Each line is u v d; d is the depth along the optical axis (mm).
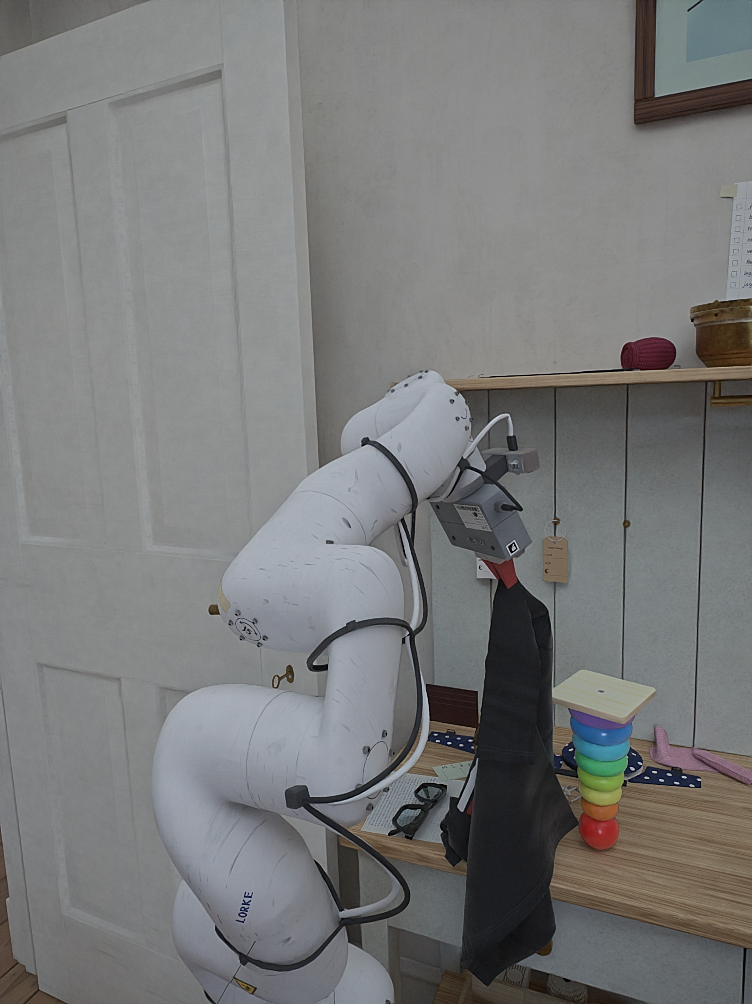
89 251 1245
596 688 939
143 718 1364
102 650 1386
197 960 575
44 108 1240
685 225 1114
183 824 485
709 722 1199
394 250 1315
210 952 561
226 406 1173
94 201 1222
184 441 1220
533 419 1242
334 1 1290
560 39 1146
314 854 1226
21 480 1431
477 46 1200
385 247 1321
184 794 491
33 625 1467
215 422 1185
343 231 1351
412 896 1012
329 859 1224
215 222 1128
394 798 1096
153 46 1120
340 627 466
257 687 526
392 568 510
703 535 1158
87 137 1208
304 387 1098
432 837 996
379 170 1303
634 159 1129
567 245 1190
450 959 1433
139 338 1238
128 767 1407
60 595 1416
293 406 1107
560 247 1195
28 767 1547
